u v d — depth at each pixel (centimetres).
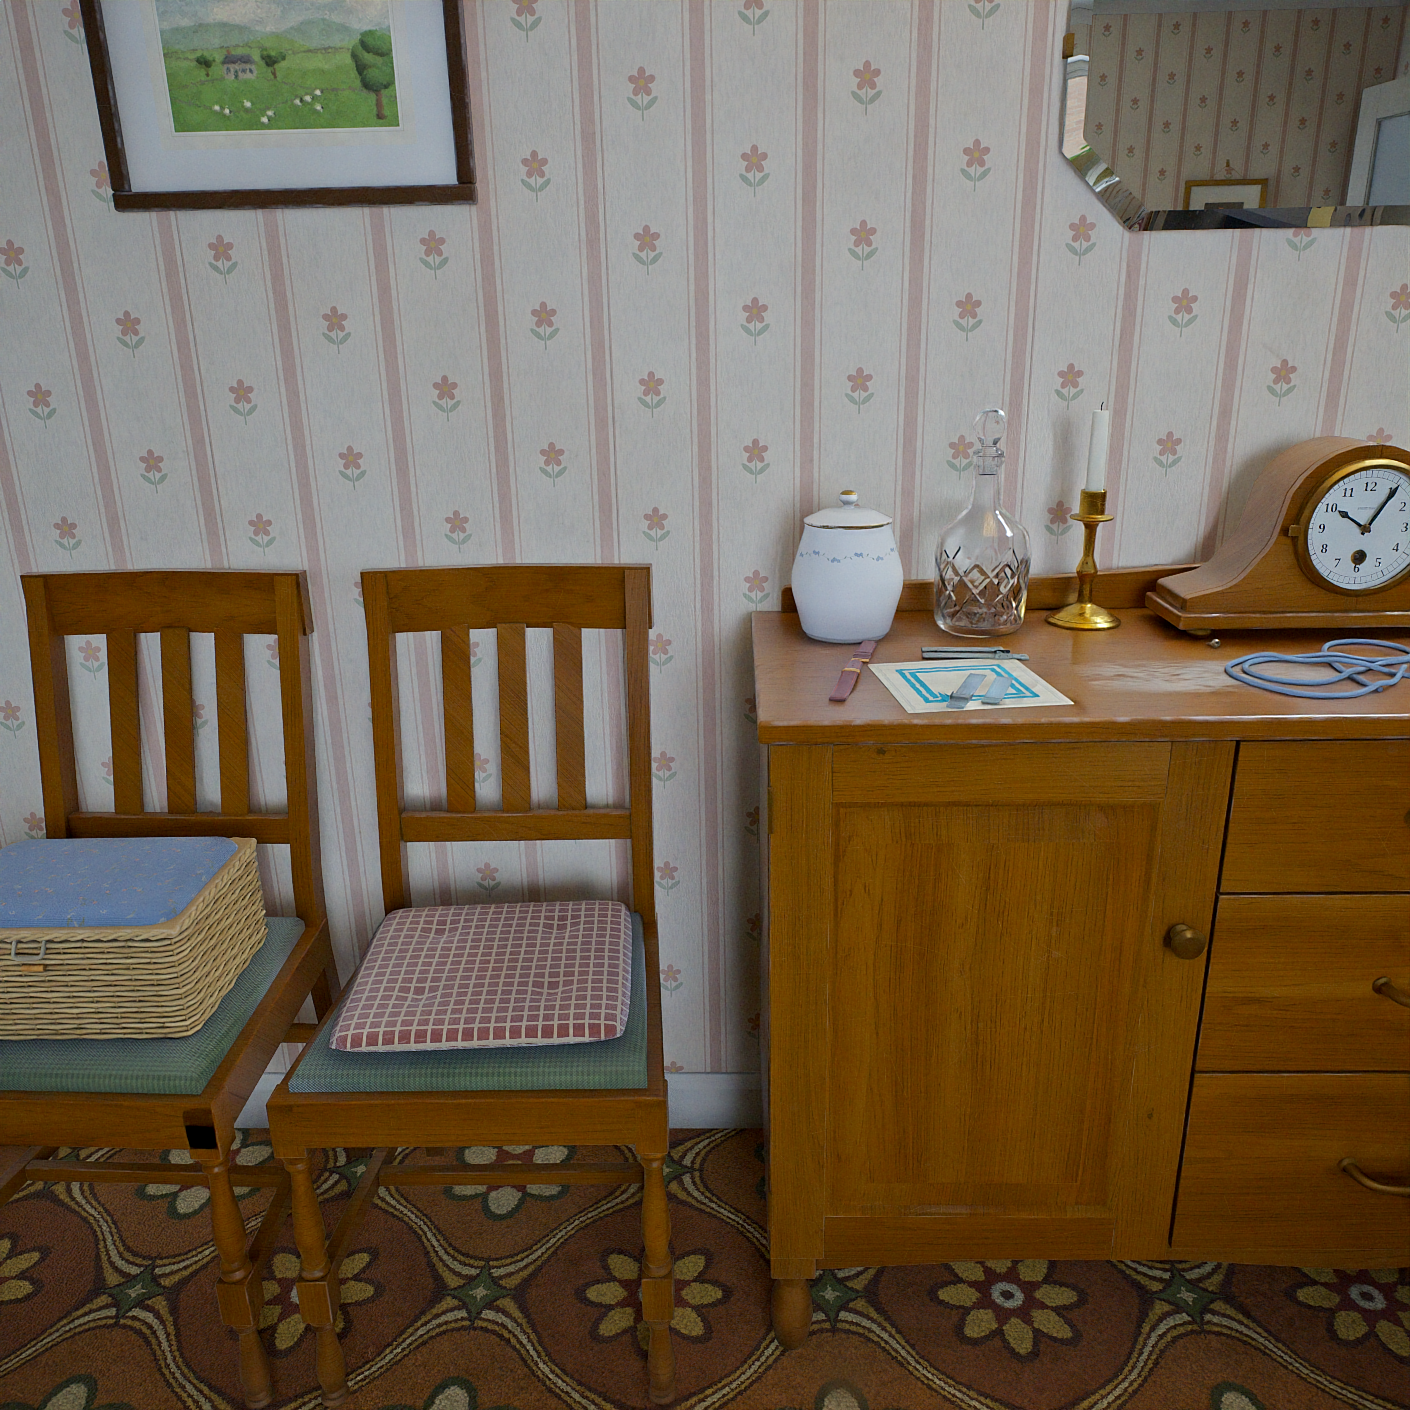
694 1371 139.0
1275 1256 135.2
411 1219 163.6
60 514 153.6
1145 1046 122.7
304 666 152.1
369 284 143.4
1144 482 148.7
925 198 138.6
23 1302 150.9
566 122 137.0
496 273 142.6
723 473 149.7
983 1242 131.5
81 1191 170.2
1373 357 143.1
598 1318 146.7
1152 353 143.6
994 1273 152.3
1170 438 146.9
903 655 131.3
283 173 138.6
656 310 143.5
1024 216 139.0
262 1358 134.1
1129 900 117.9
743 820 165.4
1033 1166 128.1
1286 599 134.3
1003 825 115.5
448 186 137.8
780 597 154.8
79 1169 149.7
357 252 142.2
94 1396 137.4
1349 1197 128.2
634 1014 131.5
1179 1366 138.4
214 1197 126.0
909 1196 130.5
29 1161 151.2
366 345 145.7
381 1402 135.8
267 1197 168.3
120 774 156.1
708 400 146.8
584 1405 134.9
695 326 144.0
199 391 148.0
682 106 136.1
